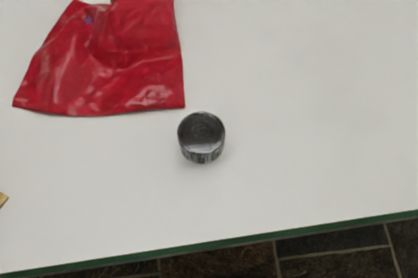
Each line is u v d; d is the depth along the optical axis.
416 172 0.663
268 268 1.365
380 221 0.664
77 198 0.654
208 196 0.653
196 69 0.745
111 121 0.707
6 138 0.697
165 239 0.627
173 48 0.753
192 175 0.667
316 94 0.722
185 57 0.756
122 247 0.624
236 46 0.764
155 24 0.731
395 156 0.674
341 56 0.752
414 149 0.679
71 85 0.716
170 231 0.632
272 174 0.665
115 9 0.710
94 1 0.810
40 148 0.689
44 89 0.714
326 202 0.646
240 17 0.790
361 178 0.661
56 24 0.787
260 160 0.675
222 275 1.359
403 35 0.768
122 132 0.698
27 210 0.648
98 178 0.667
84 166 0.675
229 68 0.745
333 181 0.659
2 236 0.633
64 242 0.628
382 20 0.782
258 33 0.775
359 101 0.715
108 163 0.677
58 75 0.711
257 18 0.788
